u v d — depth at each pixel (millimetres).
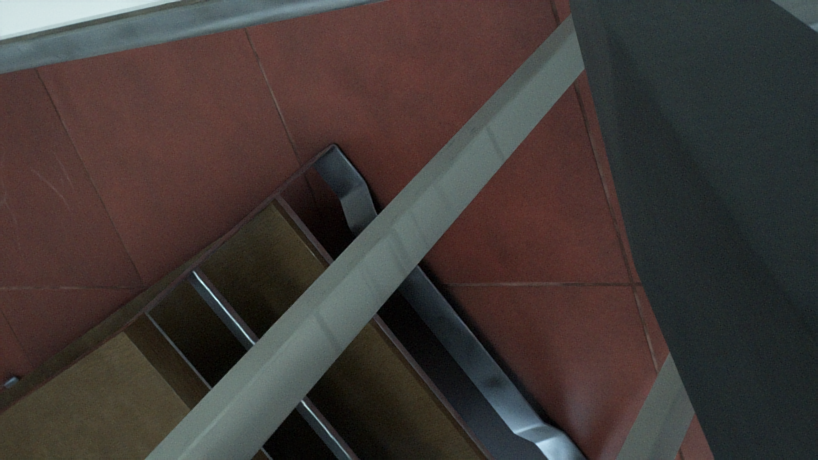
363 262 613
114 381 1246
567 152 1327
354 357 1465
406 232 646
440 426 1454
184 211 1738
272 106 1524
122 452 1323
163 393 1210
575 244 1394
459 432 1444
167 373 1200
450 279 1533
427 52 1349
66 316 2070
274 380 547
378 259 623
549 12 1239
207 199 1695
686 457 1495
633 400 1487
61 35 223
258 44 1477
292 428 1620
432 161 717
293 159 1559
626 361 1456
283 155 1564
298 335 565
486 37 1297
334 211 1574
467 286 1526
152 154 1702
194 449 502
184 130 1638
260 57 1487
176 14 204
